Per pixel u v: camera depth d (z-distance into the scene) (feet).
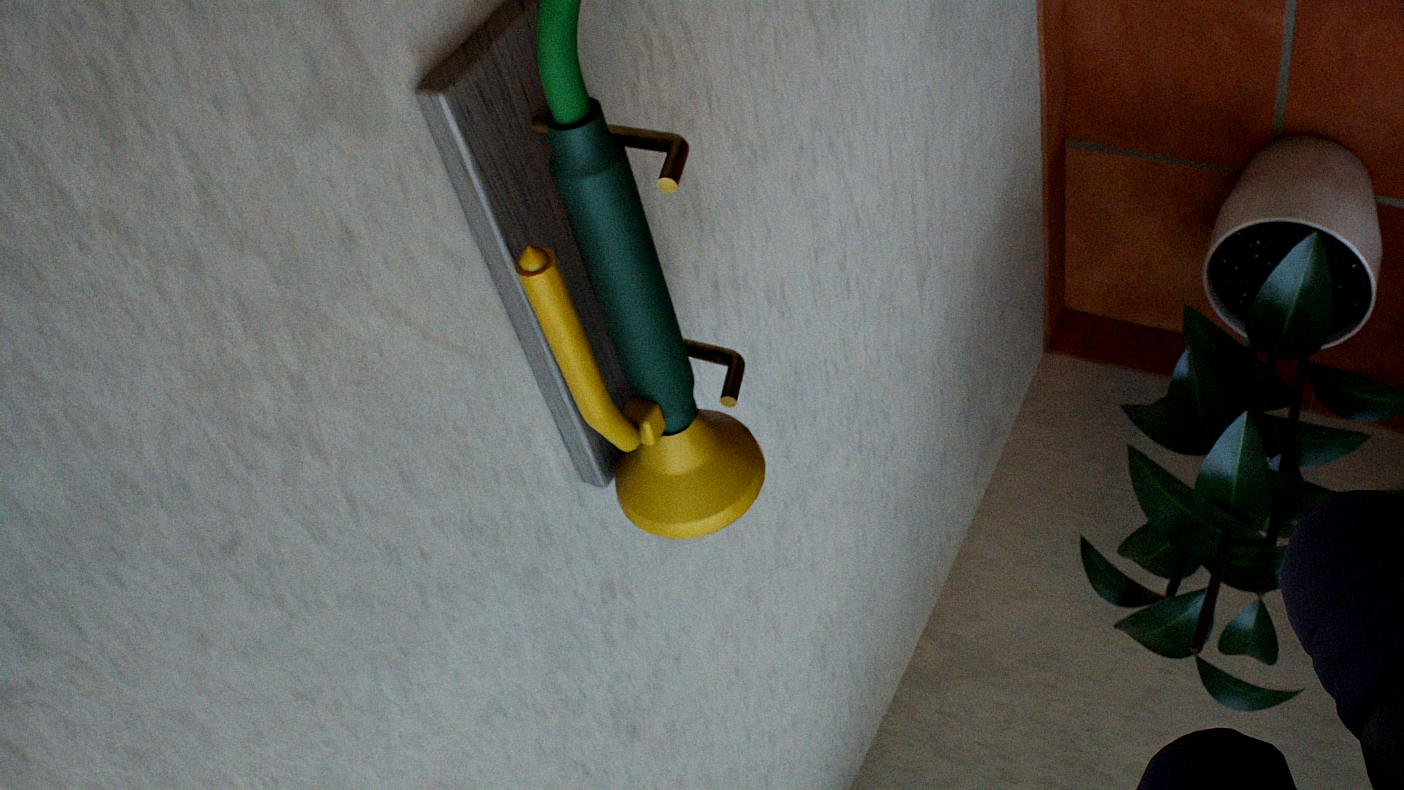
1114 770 3.788
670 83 1.984
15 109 0.993
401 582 1.652
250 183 1.267
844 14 2.535
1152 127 4.318
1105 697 3.977
